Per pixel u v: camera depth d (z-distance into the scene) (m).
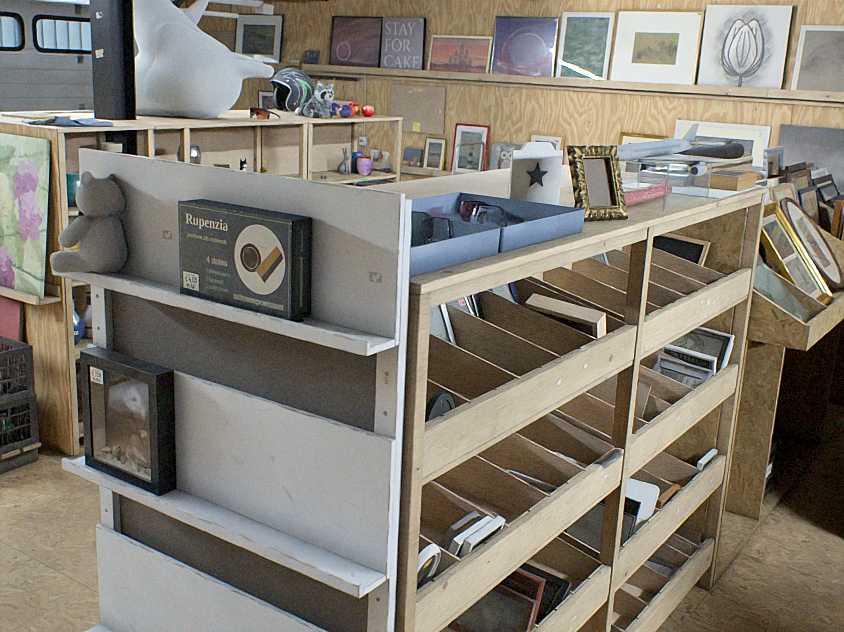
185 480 1.930
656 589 3.226
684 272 3.165
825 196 5.019
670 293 2.803
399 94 8.250
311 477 1.723
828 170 6.378
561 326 2.337
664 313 2.586
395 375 1.584
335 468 1.685
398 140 6.070
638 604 3.057
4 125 4.237
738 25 6.522
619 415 2.509
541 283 2.608
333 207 1.577
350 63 8.452
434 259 1.648
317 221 1.603
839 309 3.579
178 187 1.782
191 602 1.994
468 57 7.781
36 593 3.319
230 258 1.658
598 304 2.731
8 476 4.202
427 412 1.731
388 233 1.522
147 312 1.951
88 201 1.812
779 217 3.876
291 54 8.876
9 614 3.190
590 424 2.817
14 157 4.190
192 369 1.904
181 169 1.768
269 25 8.941
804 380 4.928
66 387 4.338
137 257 1.887
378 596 1.700
